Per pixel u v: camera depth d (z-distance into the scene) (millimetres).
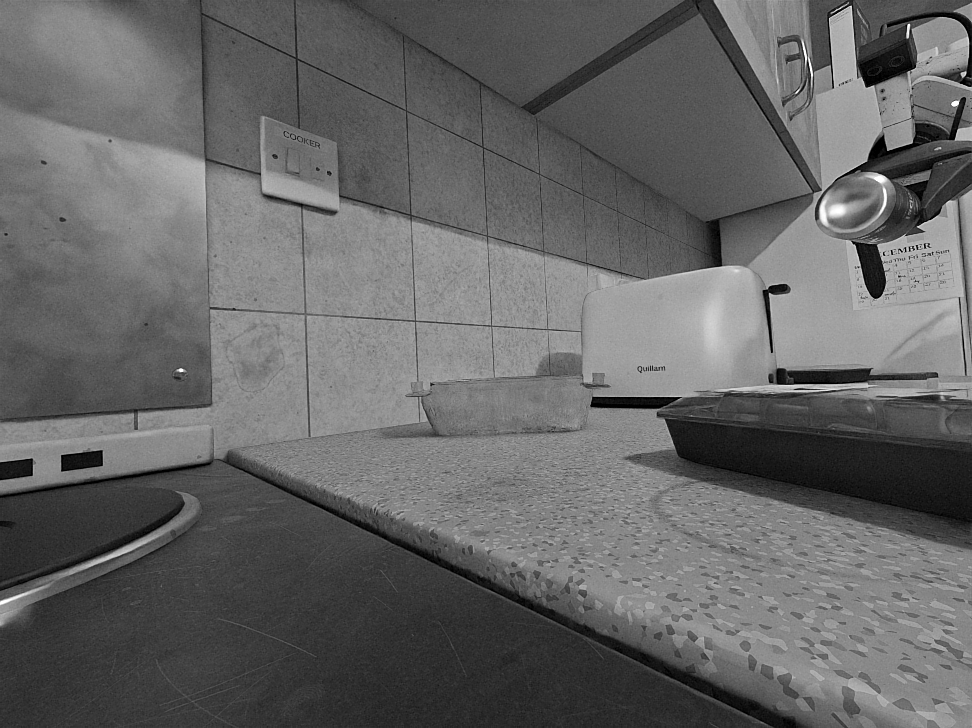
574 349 850
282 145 461
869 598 107
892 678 80
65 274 340
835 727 79
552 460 288
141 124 380
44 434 330
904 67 457
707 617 102
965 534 141
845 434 173
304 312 476
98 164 358
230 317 424
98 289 353
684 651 99
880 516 160
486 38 607
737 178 1111
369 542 174
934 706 73
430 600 127
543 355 778
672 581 120
